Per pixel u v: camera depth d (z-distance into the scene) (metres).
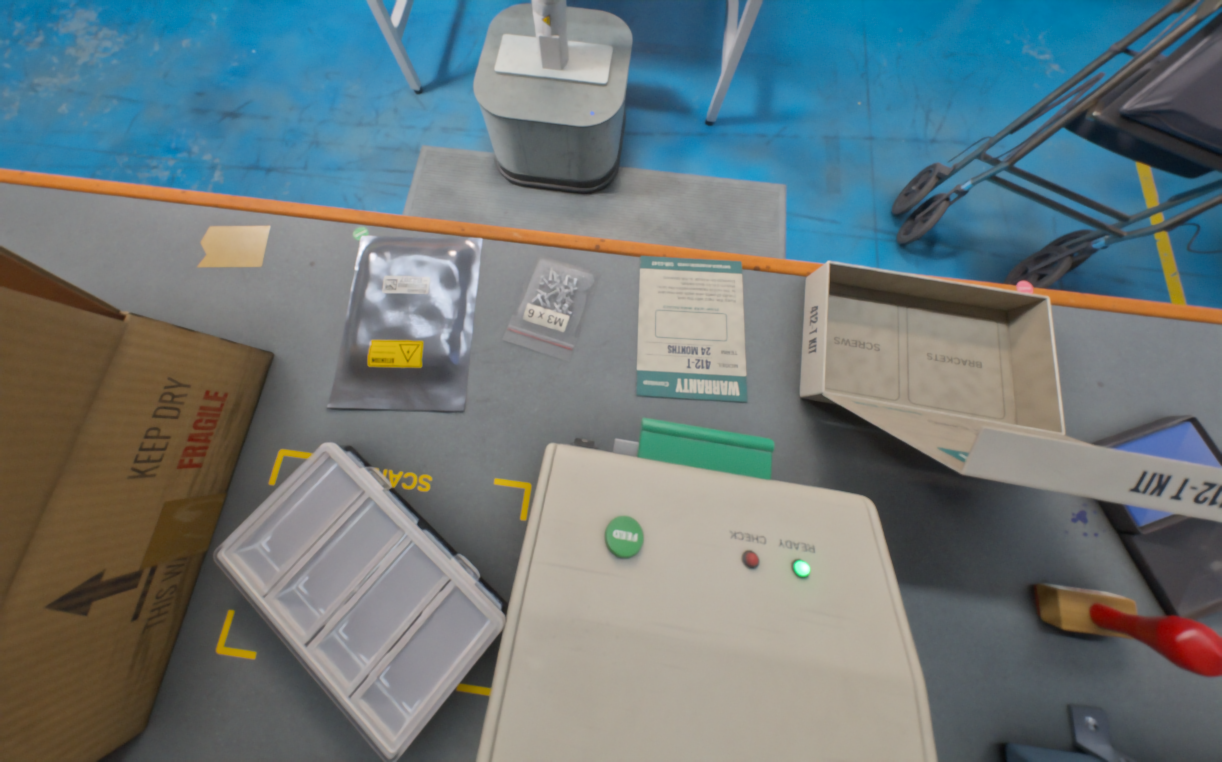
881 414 0.270
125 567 0.259
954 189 1.129
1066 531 0.318
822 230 1.339
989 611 0.304
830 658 0.164
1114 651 0.297
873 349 0.354
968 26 1.566
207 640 0.300
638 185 1.381
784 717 0.155
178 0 1.609
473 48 1.542
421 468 0.331
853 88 1.490
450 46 1.545
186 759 0.281
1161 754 0.281
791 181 1.388
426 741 0.284
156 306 0.368
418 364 0.338
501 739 0.151
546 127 1.108
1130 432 0.330
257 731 0.285
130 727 0.274
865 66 1.516
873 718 0.156
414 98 1.482
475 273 0.375
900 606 0.177
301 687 0.292
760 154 1.416
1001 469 0.182
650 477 0.206
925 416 0.286
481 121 1.455
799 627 0.170
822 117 1.457
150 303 0.369
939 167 1.176
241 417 0.330
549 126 1.103
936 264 1.306
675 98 1.480
